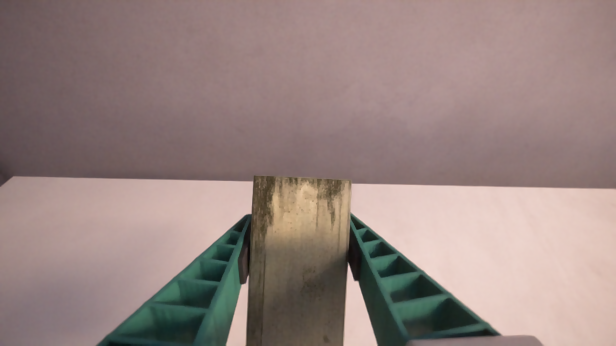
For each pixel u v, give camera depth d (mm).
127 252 308
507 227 396
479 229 388
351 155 601
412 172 653
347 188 87
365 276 78
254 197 86
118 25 393
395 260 80
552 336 275
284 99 495
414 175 661
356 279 85
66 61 421
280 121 527
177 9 385
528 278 329
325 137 562
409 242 357
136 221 344
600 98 546
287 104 503
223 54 433
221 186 411
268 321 86
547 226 405
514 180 703
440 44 448
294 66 455
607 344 273
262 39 422
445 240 365
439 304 62
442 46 450
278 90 483
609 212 446
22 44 399
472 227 390
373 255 89
